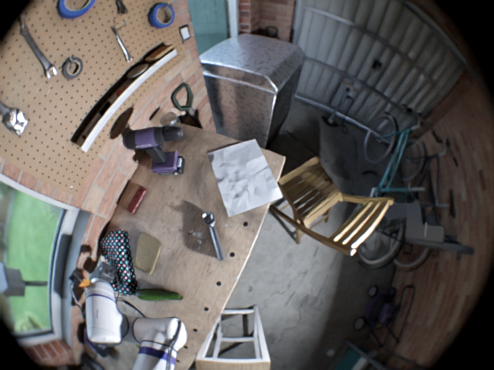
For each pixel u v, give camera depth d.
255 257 1.278
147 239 0.522
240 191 0.589
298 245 1.293
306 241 1.300
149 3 0.242
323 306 1.035
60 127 0.229
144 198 0.593
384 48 0.702
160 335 0.234
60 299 0.270
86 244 0.429
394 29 0.429
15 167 0.107
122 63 0.332
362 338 0.745
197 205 0.576
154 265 0.490
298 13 0.888
